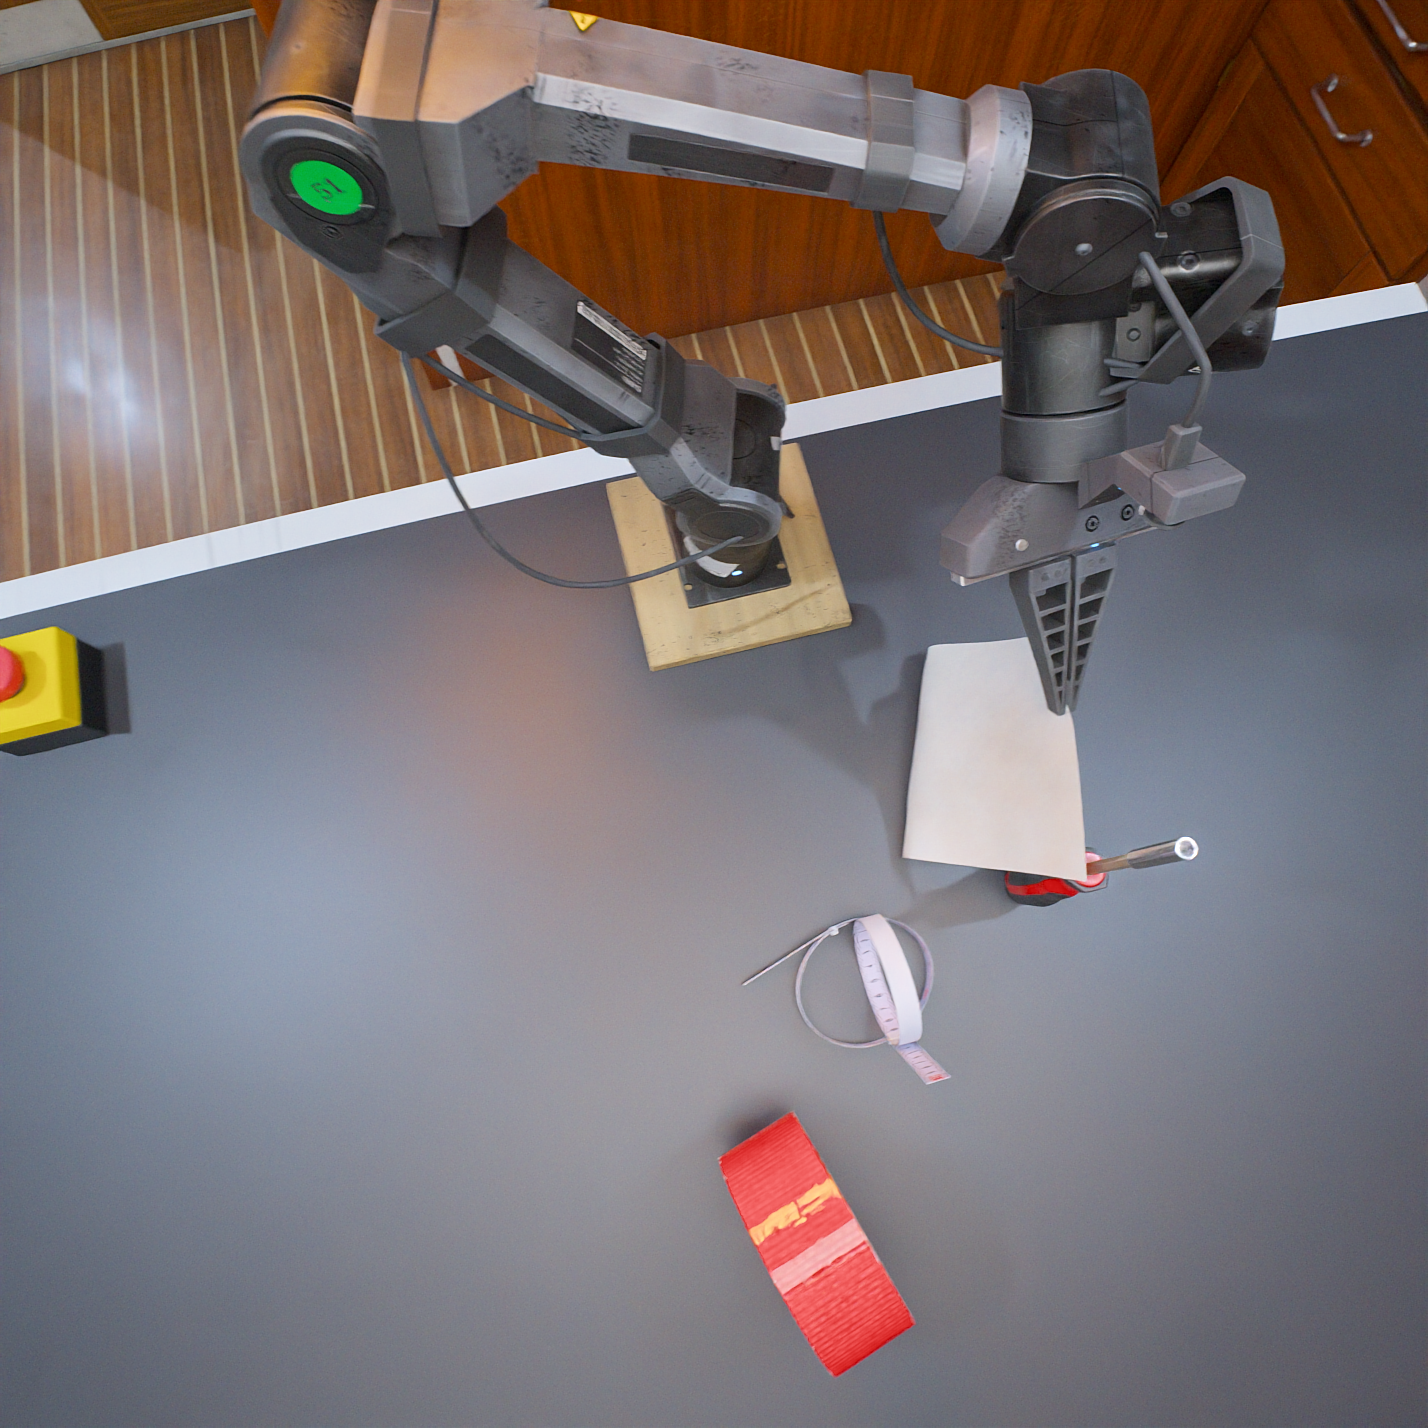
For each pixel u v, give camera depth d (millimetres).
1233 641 671
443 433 1599
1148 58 1290
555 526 691
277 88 284
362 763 643
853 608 676
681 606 660
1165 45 1273
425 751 646
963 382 730
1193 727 654
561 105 294
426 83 284
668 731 651
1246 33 1282
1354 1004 605
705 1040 597
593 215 1333
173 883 620
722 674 662
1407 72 1058
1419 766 648
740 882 624
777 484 540
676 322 1614
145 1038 594
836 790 641
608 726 651
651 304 1552
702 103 298
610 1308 556
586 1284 559
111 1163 573
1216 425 719
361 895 619
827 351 1647
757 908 619
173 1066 590
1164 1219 570
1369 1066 594
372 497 699
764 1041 597
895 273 398
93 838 628
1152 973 610
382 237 329
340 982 605
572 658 664
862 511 696
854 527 692
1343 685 663
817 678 662
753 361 1641
